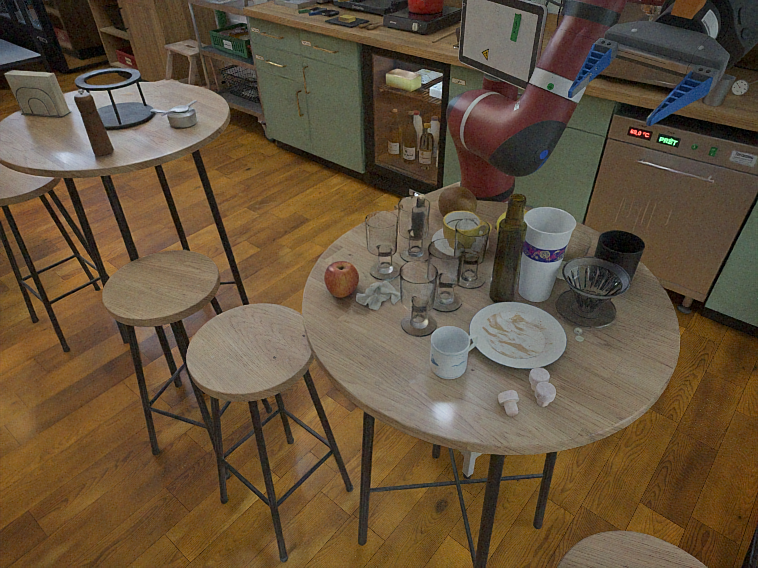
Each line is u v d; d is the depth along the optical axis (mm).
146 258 1653
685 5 563
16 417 2092
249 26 3463
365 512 1562
